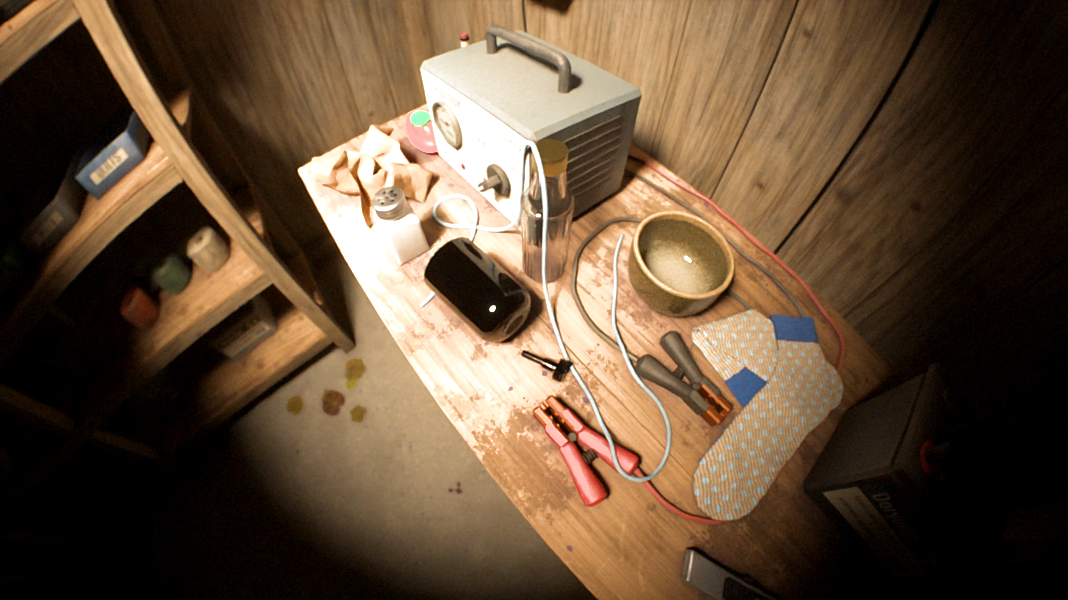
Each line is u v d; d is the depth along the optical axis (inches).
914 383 10.32
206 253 27.55
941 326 13.41
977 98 7.28
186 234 31.94
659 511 13.00
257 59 29.54
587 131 14.92
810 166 16.44
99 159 14.40
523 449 14.26
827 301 19.80
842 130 13.84
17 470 14.93
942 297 12.84
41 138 14.39
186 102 21.58
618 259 18.94
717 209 20.80
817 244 18.56
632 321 17.18
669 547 12.27
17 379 20.19
